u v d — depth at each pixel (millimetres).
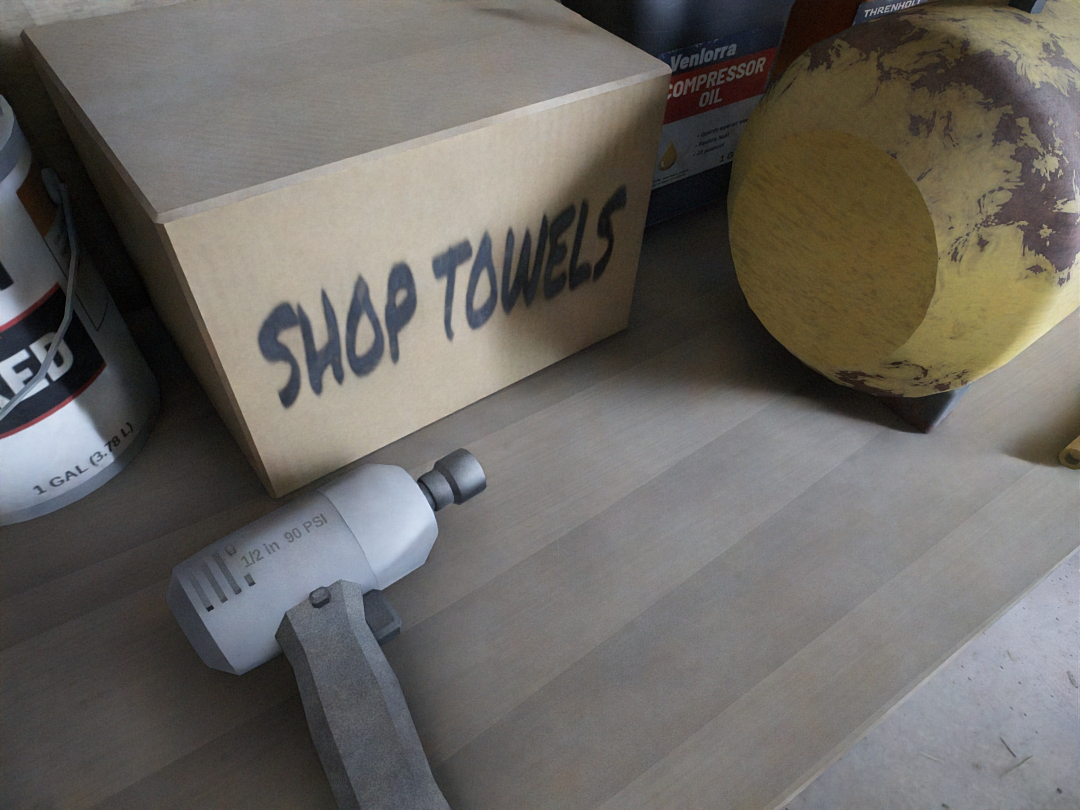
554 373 535
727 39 555
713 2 522
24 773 342
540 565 431
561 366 540
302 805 340
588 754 364
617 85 398
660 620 413
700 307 595
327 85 373
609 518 456
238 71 376
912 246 368
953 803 578
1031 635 679
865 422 523
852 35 383
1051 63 347
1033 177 341
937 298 374
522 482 470
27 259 355
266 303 349
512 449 487
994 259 359
